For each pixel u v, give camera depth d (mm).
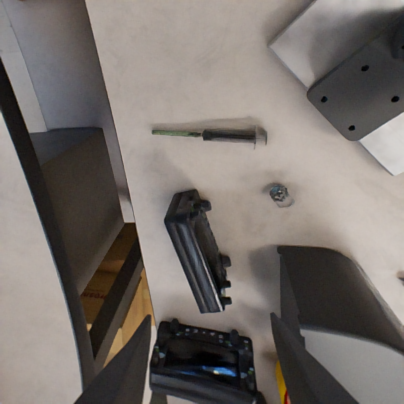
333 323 266
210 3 276
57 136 901
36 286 455
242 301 400
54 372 509
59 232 445
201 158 334
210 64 295
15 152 375
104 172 940
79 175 801
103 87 974
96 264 866
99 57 312
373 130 268
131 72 312
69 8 902
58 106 1027
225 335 420
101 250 898
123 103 326
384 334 263
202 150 331
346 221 332
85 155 836
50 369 508
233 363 391
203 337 416
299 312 274
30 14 929
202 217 341
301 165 317
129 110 328
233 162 329
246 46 283
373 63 250
